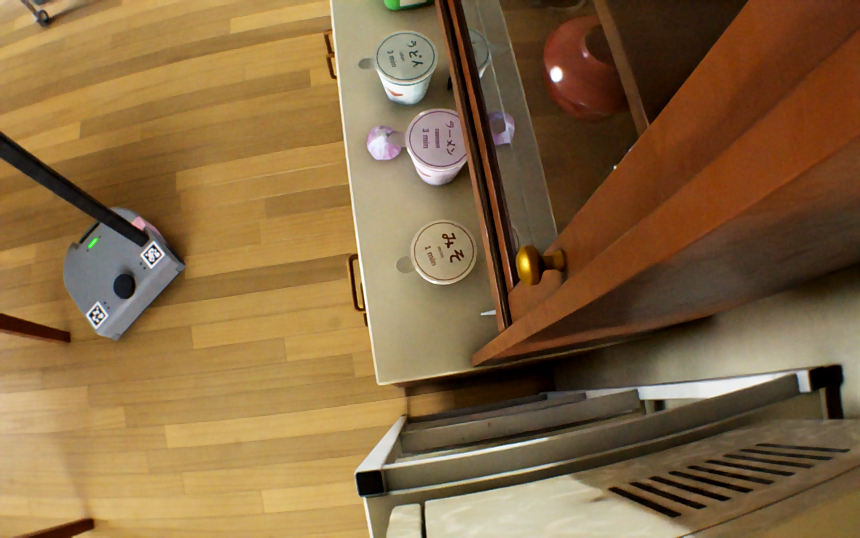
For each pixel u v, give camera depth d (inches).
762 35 4.78
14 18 77.70
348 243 70.39
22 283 67.68
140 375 65.84
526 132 23.20
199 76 75.07
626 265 8.83
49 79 74.83
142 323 67.29
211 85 74.76
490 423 34.57
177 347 66.84
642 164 8.33
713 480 11.26
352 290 39.85
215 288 68.62
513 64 23.90
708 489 10.68
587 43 20.12
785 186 4.64
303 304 68.58
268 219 70.76
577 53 20.11
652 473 13.83
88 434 63.76
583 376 53.25
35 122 73.15
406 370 34.35
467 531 11.84
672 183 7.46
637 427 17.94
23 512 60.58
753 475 10.63
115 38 76.51
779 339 21.98
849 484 7.73
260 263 69.50
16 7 78.29
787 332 21.33
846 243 9.77
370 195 36.66
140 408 64.93
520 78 23.76
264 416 65.48
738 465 11.91
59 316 66.95
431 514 14.28
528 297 17.89
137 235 60.64
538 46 24.17
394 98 37.11
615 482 13.88
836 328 18.00
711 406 18.14
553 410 34.84
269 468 64.13
